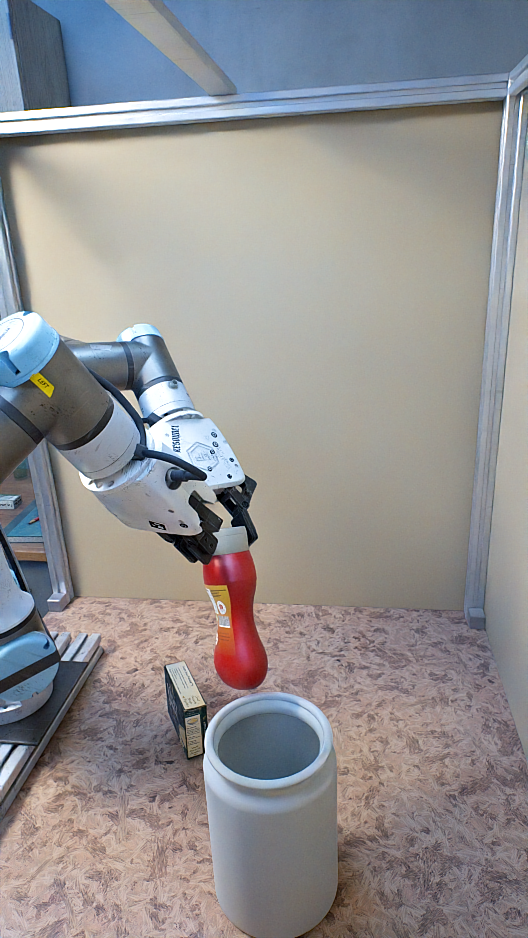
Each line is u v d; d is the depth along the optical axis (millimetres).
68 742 948
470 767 871
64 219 1061
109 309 1106
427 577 1208
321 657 1109
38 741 890
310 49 1623
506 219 950
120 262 1074
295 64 1640
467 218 977
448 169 957
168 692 958
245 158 990
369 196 985
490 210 969
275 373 1106
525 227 904
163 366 796
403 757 893
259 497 1196
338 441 1135
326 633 1174
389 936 669
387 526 1181
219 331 1093
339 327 1063
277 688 1039
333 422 1123
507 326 997
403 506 1162
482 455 1077
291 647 1140
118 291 1092
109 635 1199
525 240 903
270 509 1202
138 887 731
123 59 1694
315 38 1613
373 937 668
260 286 1057
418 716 966
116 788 865
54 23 1652
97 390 508
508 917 681
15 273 1098
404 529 1179
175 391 783
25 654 789
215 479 744
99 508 1252
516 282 953
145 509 583
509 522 986
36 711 947
